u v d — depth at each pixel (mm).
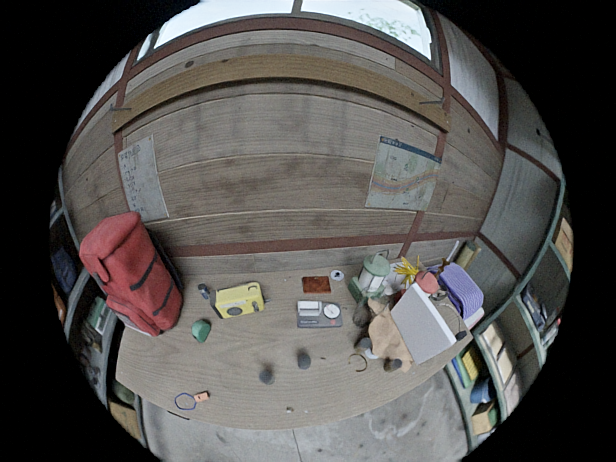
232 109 297
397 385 306
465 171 531
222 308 429
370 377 341
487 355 416
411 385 296
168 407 148
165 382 214
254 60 204
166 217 415
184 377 260
